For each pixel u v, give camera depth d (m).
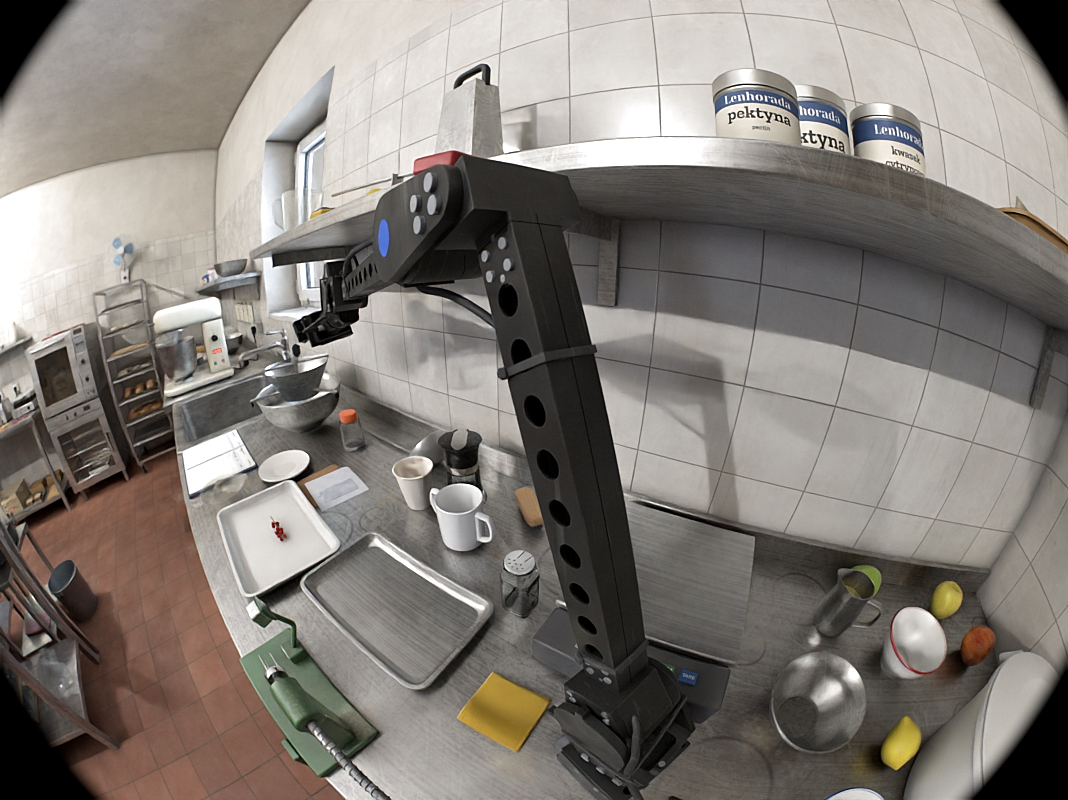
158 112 0.869
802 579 0.410
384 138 0.676
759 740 0.190
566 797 0.172
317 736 0.146
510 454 0.726
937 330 0.246
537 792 0.179
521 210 0.149
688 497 0.544
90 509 1.006
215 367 1.288
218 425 1.196
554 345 0.152
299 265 1.492
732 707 0.246
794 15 0.191
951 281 0.212
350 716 0.232
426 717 0.260
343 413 0.799
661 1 0.286
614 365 0.553
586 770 0.174
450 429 0.825
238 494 0.585
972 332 0.203
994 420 0.188
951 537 0.249
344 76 0.699
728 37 0.270
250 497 0.557
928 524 0.284
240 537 0.468
